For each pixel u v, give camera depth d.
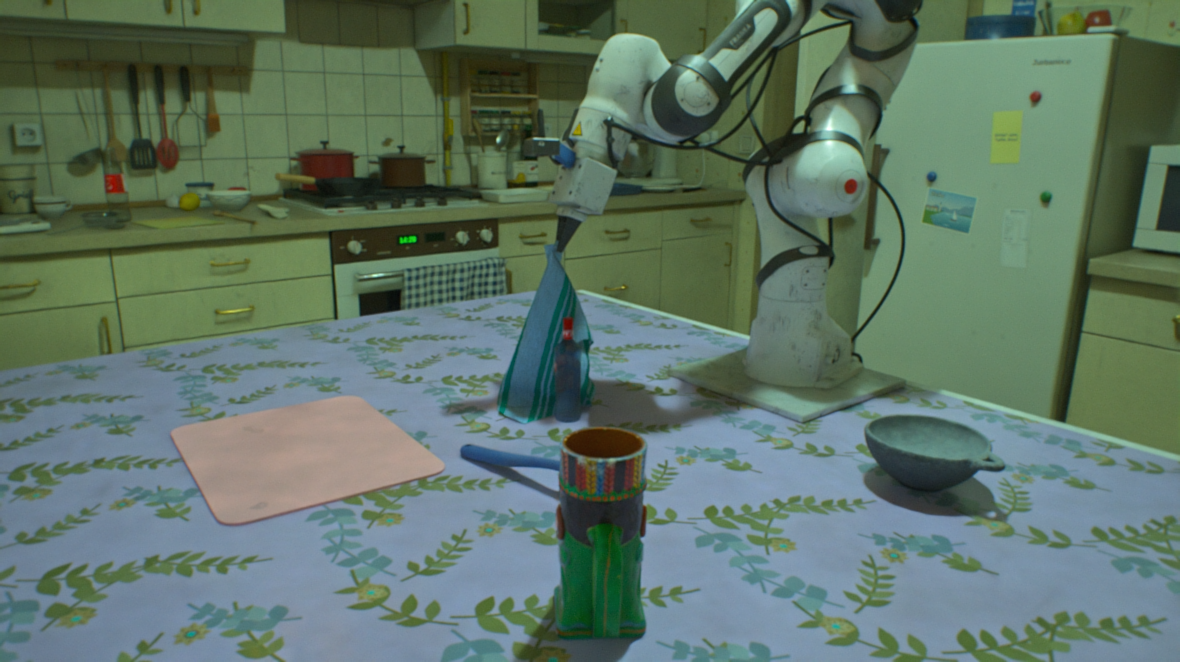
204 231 2.255
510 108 3.465
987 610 0.759
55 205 2.350
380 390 1.334
